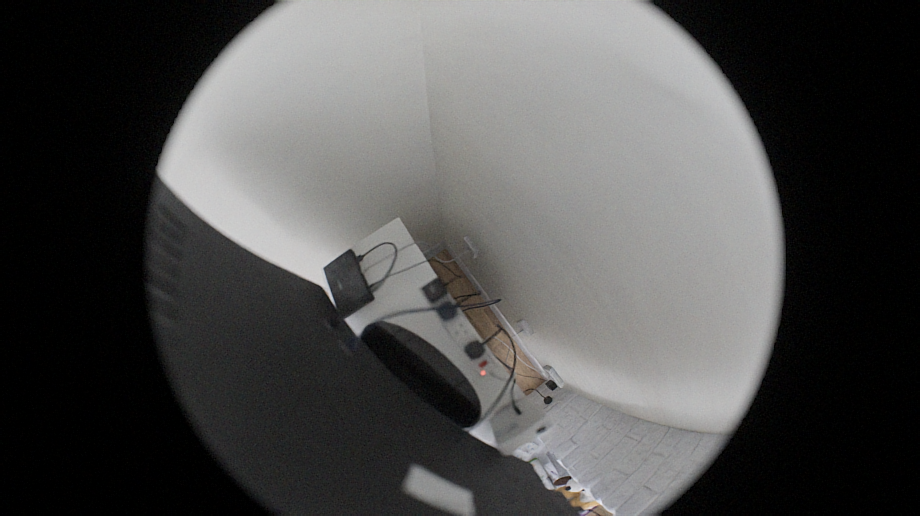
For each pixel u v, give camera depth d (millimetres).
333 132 342
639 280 216
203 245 67
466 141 425
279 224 416
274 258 480
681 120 53
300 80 159
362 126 386
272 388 84
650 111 81
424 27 187
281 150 265
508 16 93
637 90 76
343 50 161
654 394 215
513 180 377
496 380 457
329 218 568
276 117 188
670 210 125
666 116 67
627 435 255
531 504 96
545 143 247
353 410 160
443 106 392
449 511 66
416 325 512
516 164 338
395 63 268
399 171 618
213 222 182
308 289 332
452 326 480
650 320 213
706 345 90
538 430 263
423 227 1033
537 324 713
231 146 128
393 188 669
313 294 338
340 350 265
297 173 354
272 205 352
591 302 357
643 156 126
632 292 238
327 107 271
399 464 118
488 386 451
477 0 80
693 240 105
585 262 321
